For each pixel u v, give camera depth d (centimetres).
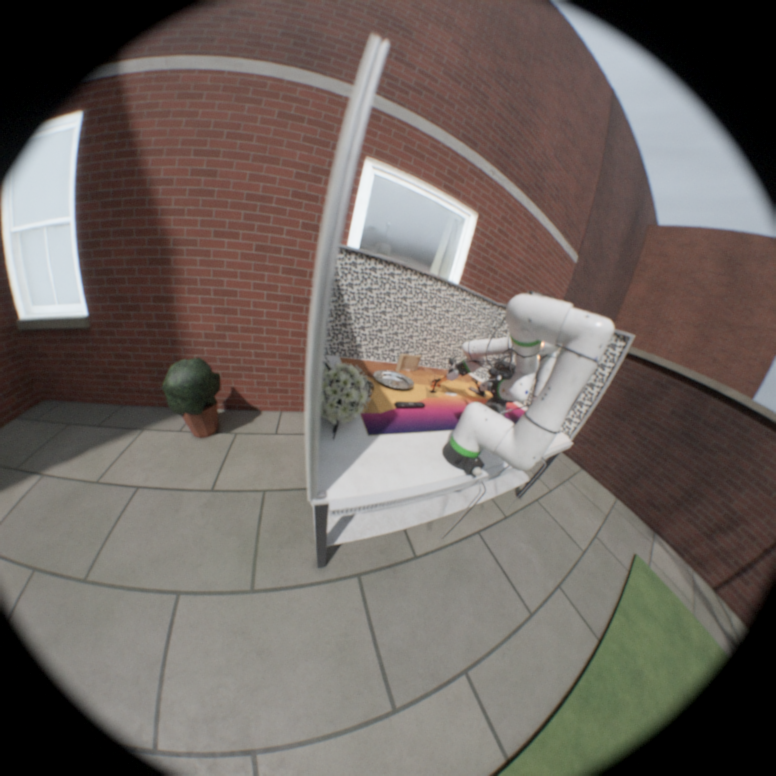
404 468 63.9
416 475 62.0
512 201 143.2
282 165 88.5
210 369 127.2
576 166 128.2
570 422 118.1
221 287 118.1
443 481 62.1
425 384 144.4
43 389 73.2
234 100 51.3
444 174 118.8
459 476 65.8
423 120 89.7
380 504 51.9
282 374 171.2
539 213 155.9
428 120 90.6
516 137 105.5
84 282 67.1
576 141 108.6
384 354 172.5
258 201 97.1
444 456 72.9
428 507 105.3
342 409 65.1
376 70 9.6
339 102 71.5
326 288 23.8
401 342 171.7
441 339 183.7
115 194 51.9
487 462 75.4
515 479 139.9
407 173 113.3
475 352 103.4
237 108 55.5
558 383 41.3
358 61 53.7
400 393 119.0
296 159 88.9
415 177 116.4
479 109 87.5
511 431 54.7
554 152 116.7
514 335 53.2
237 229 102.1
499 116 92.1
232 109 54.8
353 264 126.0
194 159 65.2
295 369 173.2
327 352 154.4
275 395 179.1
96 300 77.8
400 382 135.8
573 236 183.8
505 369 105.3
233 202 91.4
